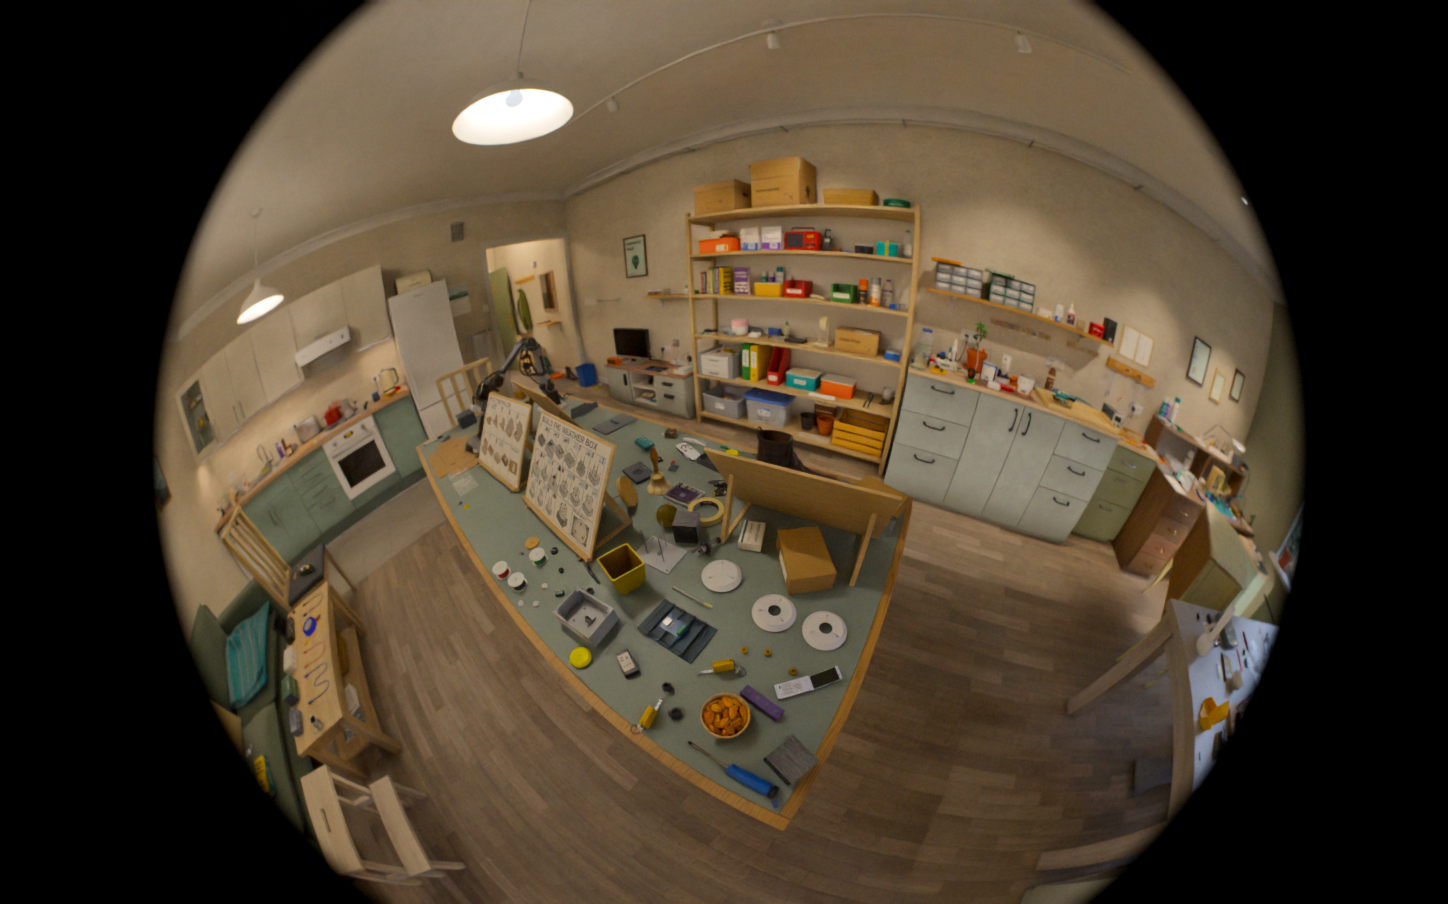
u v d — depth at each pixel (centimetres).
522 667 110.4
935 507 198.3
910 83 89.1
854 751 83.0
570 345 442.1
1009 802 41.4
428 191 151.6
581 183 284.7
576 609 67.2
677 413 327.9
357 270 142.1
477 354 291.9
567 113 61.7
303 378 110.5
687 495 103.2
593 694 50.0
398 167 89.2
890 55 68.7
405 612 117.6
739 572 77.0
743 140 191.9
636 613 67.9
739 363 271.9
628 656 56.9
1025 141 85.0
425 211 179.0
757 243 215.9
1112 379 121.7
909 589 146.2
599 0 33.8
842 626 61.8
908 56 64.8
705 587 74.6
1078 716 56.2
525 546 84.0
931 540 173.4
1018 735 65.4
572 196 301.0
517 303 461.8
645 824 60.3
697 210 213.8
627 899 30.8
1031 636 103.7
